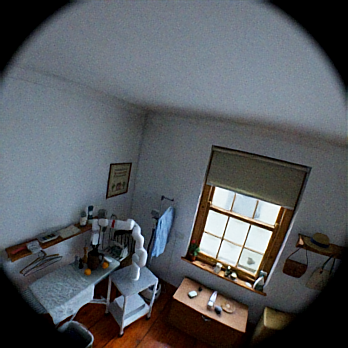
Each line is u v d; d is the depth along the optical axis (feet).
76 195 5.773
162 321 6.647
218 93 3.257
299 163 5.485
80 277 4.949
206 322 5.761
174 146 7.560
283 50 1.405
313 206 5.353
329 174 5.065
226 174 6.852
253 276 6.739
